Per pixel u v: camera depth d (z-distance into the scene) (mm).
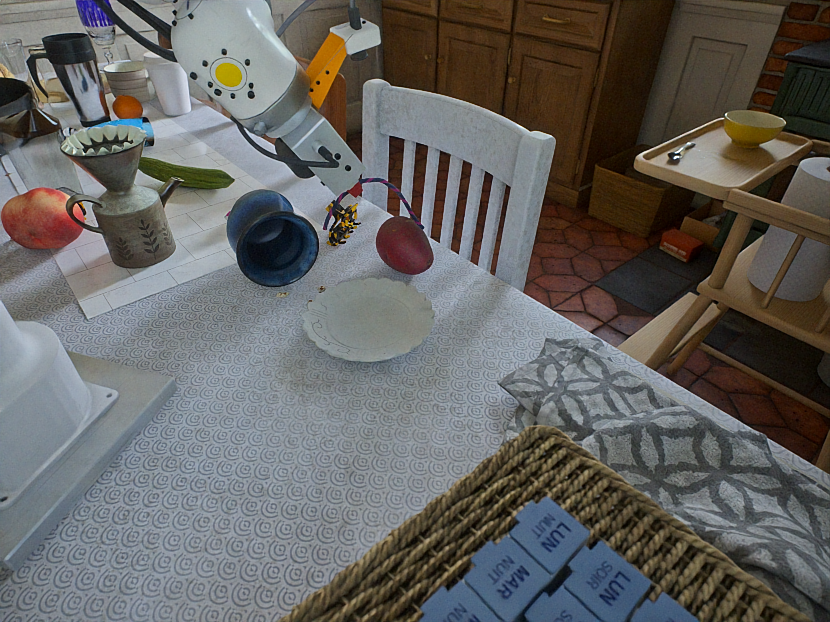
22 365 425
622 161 2444
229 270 706
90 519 423
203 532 415
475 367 560
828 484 446
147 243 694
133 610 369
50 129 773
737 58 2129
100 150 606
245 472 458
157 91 1167
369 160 879
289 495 440
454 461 467
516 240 697
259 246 726
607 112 2260
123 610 369
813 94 1566
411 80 2978
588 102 2195
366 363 565
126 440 475
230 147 1053
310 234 660
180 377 549
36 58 1045
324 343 559
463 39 2569
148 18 409
